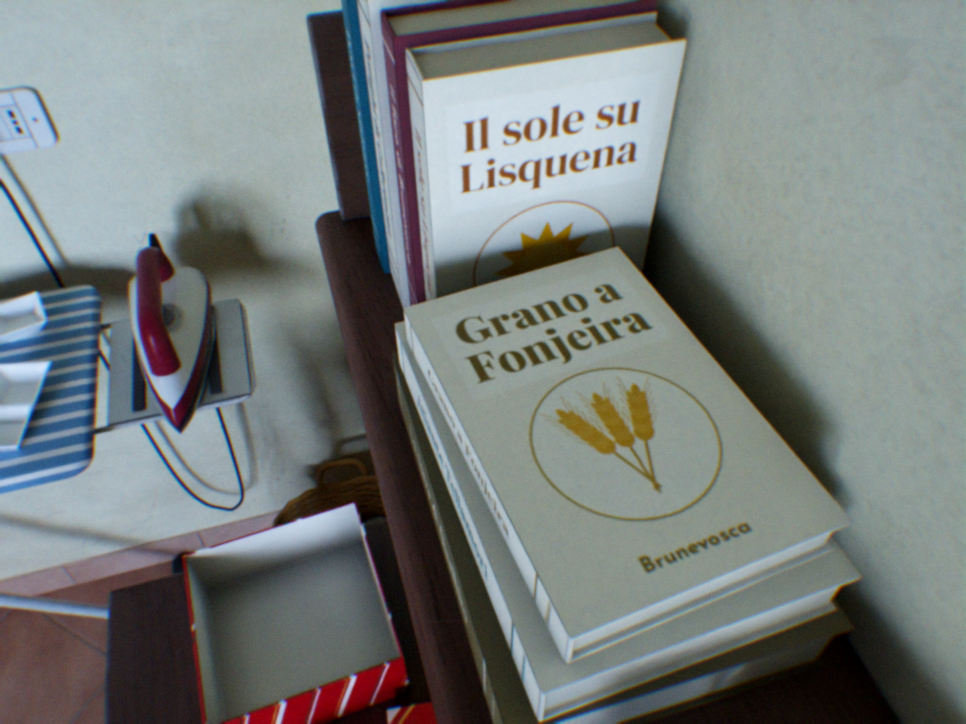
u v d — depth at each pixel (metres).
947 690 0.303
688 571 0.283
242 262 1.277
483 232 0.404
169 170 1.128
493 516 0.325
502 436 0.326
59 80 0.999
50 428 0.973
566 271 0.397
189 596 0.838
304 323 1.410
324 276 1.346
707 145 0.385
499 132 0.363
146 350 0.955
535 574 0.286
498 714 0.308
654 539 0.292
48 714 1.571
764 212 0.351
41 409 0.994
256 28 1.022
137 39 0.991
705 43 0.367
